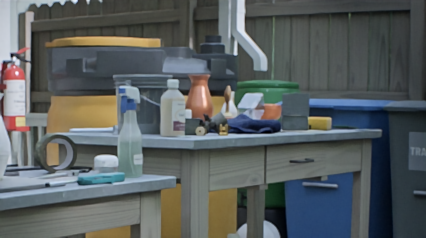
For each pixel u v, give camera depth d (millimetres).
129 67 3781
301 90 5753
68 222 2068
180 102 2479
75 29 6960
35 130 7393
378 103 4656
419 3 5071
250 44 5503
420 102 4397
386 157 4857
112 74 3800
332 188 4784
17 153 7414
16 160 7406
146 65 3779
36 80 7313
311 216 4901
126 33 6635
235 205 4243
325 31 5587
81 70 3862
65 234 2064
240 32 5572
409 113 4419
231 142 2541
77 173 2337
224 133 2613
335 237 4829
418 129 4404
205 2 6144
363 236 3430
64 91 4016
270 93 5284
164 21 6344
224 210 4097
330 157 3130
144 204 2292
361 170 3356
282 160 2842
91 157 2681
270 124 2778
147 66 3780
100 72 3816
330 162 3134
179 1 6285
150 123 2689
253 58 5475
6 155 2090
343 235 4795
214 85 3945
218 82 3965
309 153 2988
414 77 5155
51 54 4035
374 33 5374
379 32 5352
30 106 7329
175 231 3923
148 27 6493
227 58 4086
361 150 3339
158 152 2513
